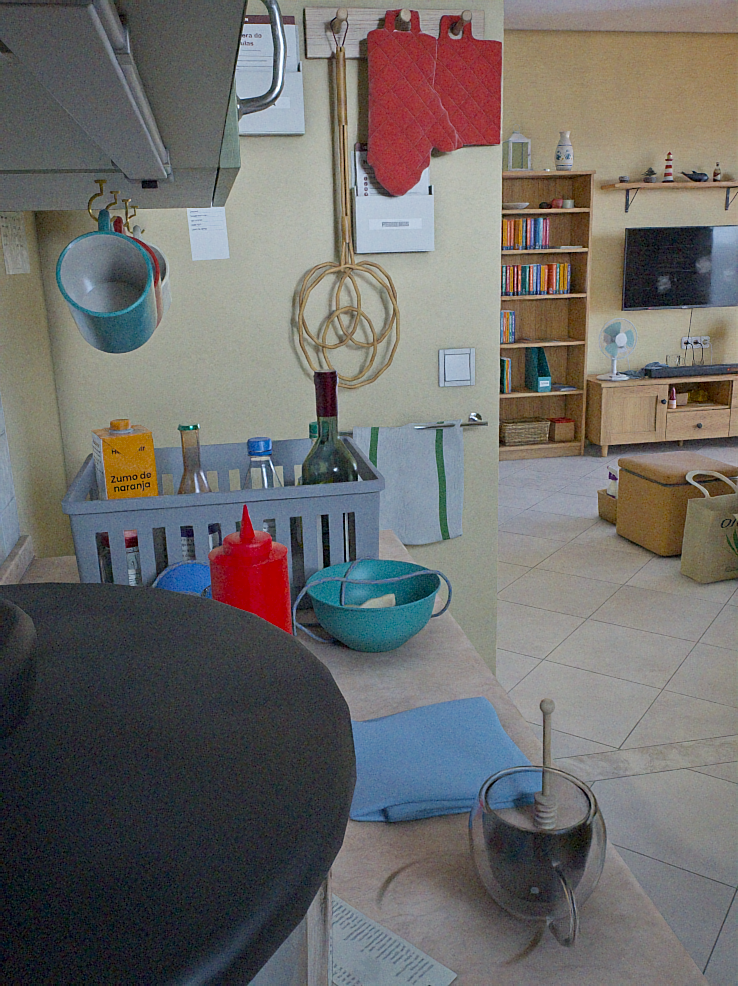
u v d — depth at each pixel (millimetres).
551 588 3604
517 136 5363
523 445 5815
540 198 5675
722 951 1733
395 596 1104
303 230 1808
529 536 4261
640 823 2124
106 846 109
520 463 5713
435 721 849
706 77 5695
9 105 407
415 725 843
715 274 5859
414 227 1809
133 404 1835
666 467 3903
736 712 2613
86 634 170
